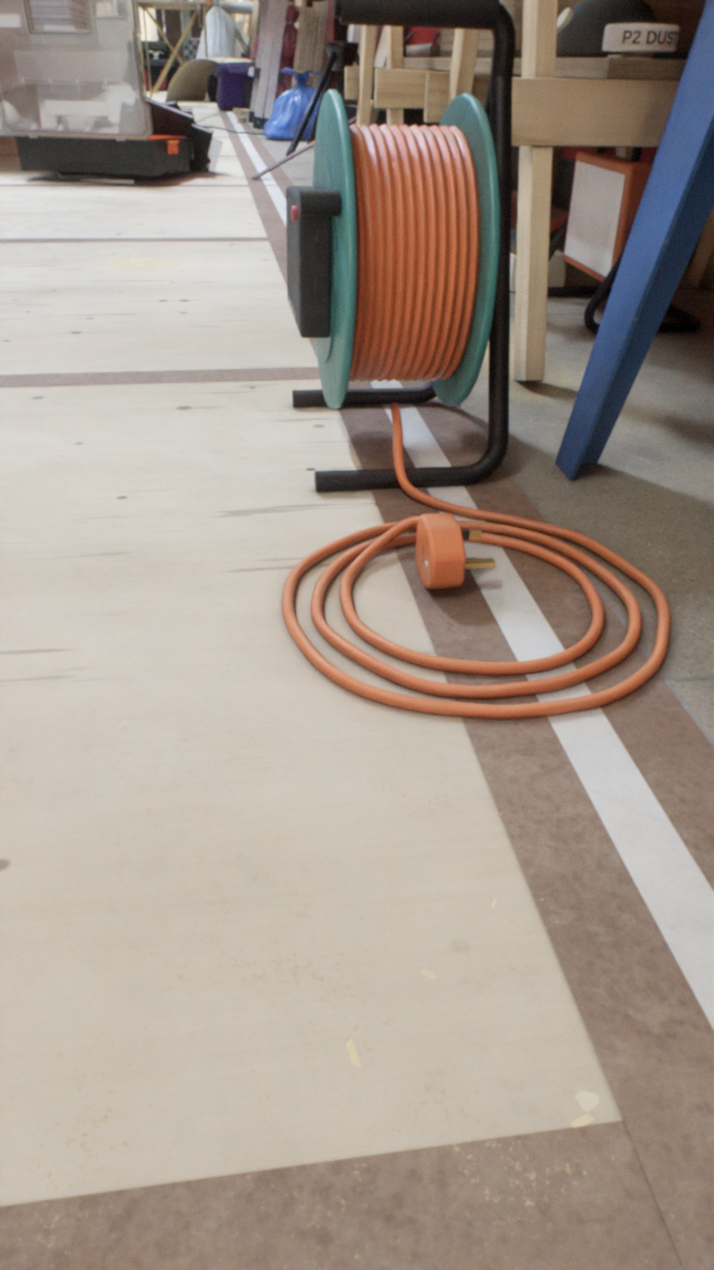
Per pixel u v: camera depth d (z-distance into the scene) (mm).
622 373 771
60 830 424
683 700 520
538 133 924
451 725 496
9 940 371
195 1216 283
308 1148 302
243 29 14109
